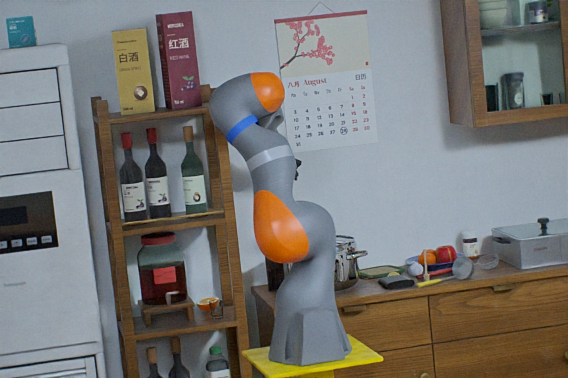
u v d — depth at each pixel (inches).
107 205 191.44
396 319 185.81
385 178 200.50
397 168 200.68
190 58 185.52
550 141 204.62
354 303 183.96
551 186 205.36
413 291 185.32
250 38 194.78
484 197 203.59
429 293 185.76
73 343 181.57
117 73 184.17
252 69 195.28
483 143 202.73
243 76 165.33
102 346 182.51
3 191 177.91
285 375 157.80
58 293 180.55
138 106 184.95
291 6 195.41
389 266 199.85
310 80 196.77
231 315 189.90
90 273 181.06
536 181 204.85
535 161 204.50
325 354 159.91
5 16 188.25
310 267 162.73
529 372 190.14
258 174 162.74
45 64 177.28
